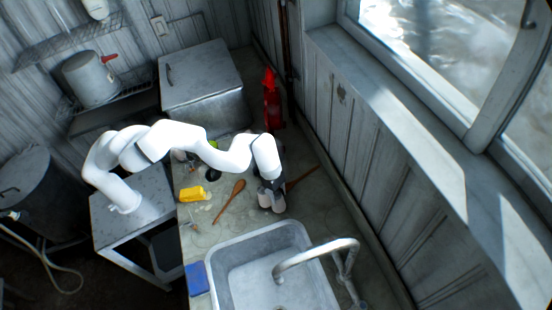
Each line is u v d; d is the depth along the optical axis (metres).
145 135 0.807
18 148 1.827
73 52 1.512
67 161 2.057
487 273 0.417
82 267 1.983
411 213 0.622
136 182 1.335
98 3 1.227
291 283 1.078
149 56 1.691
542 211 0.410
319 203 1.050
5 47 1.335
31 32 1.346
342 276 0.825
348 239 0.600
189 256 0.998
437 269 0.576
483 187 0.470
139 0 1.438
